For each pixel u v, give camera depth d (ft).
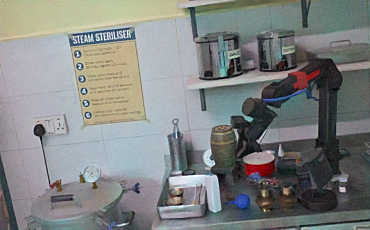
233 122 4.620
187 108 6.257
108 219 5.172
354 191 4.886
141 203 6.669
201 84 5.377
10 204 6.777
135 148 6.448
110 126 6.381
